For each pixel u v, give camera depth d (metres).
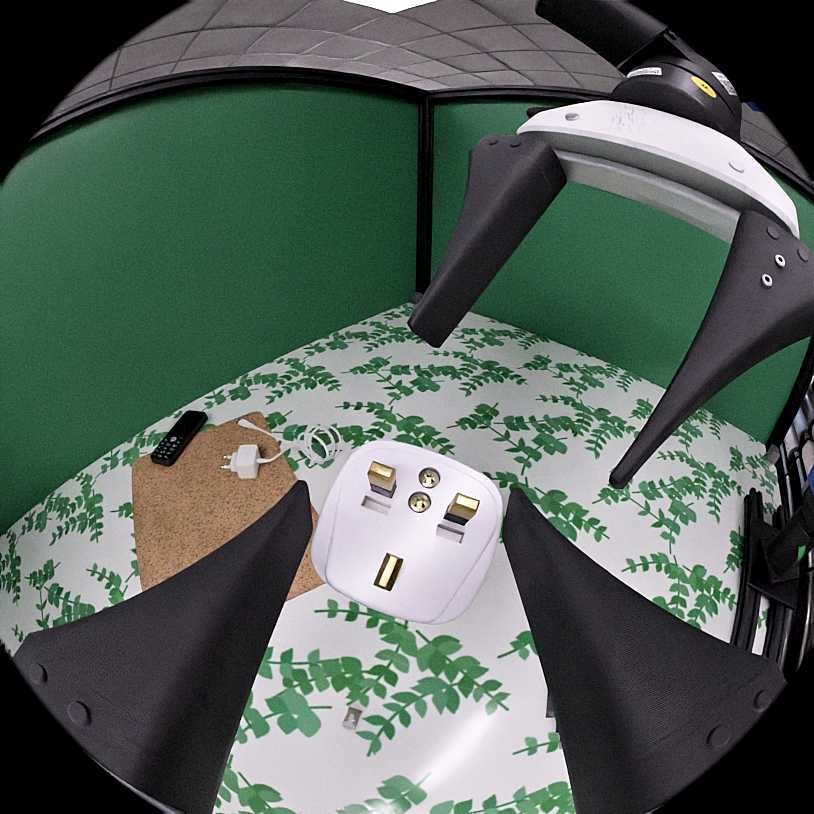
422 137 0.703
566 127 0.089
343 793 0.154
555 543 0.068
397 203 0.775
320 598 0.324
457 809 0.140
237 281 0.570
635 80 0.060
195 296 0.517
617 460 0.480
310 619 0.303
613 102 0.078
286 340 0.718
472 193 0.111
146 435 0.514
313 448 0.504
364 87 0.512
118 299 0.401
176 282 0.476
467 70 2.449
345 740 0.203
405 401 0.596
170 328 0.503
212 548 0.354
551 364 0.708
